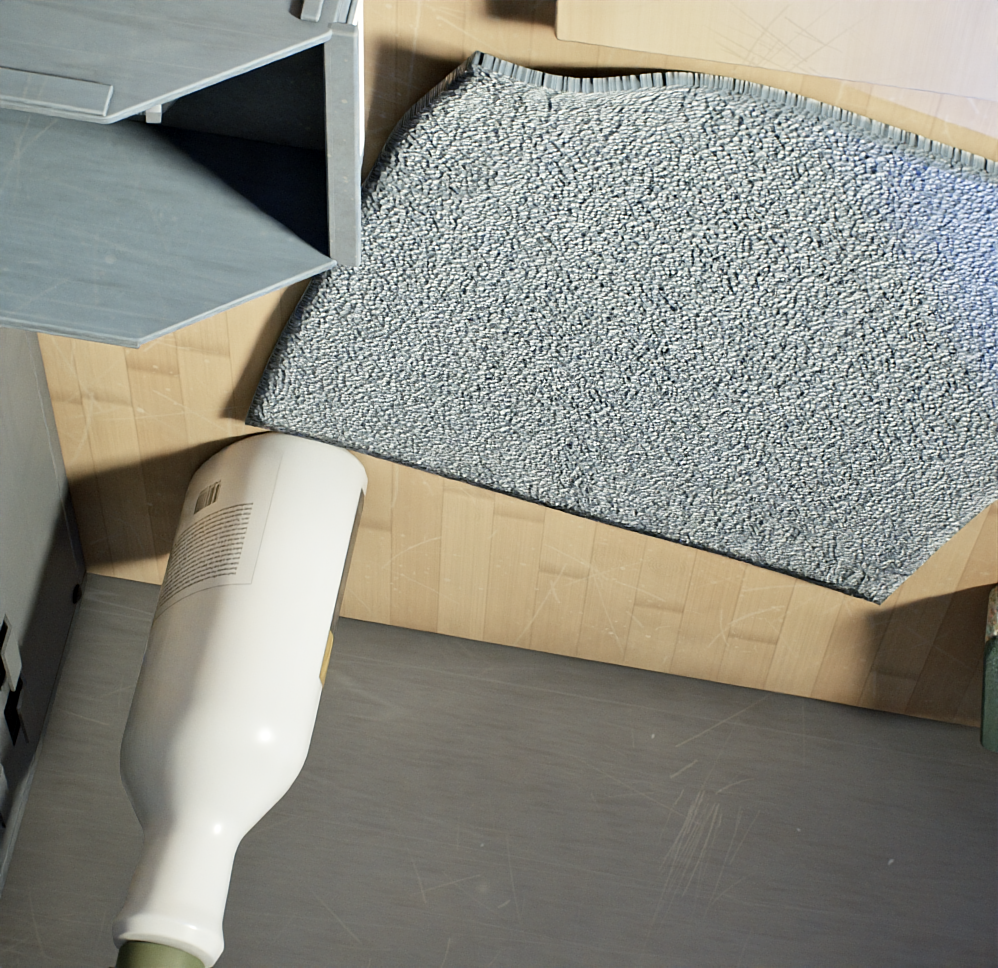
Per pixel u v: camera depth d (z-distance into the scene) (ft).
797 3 2.555
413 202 3.008
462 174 2.944
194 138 2.559
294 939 3.777
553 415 3.366
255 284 2.484
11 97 2.156
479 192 2.969
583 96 2.735
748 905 3.825
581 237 3.019
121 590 4.023
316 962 3.763
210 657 3.392
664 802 3.894
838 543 3.515
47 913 3.782
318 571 3.463
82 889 3.801
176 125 2.562
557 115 2.807
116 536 3.902
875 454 3.311
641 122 2.805
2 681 3.569
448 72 2.822
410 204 3.012
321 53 2.428
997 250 2.898
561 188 2.942
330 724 3.933
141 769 3.430
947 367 3.117
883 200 2.855
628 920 3.808
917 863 3.864
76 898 3.794
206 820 3.359
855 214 2.887
